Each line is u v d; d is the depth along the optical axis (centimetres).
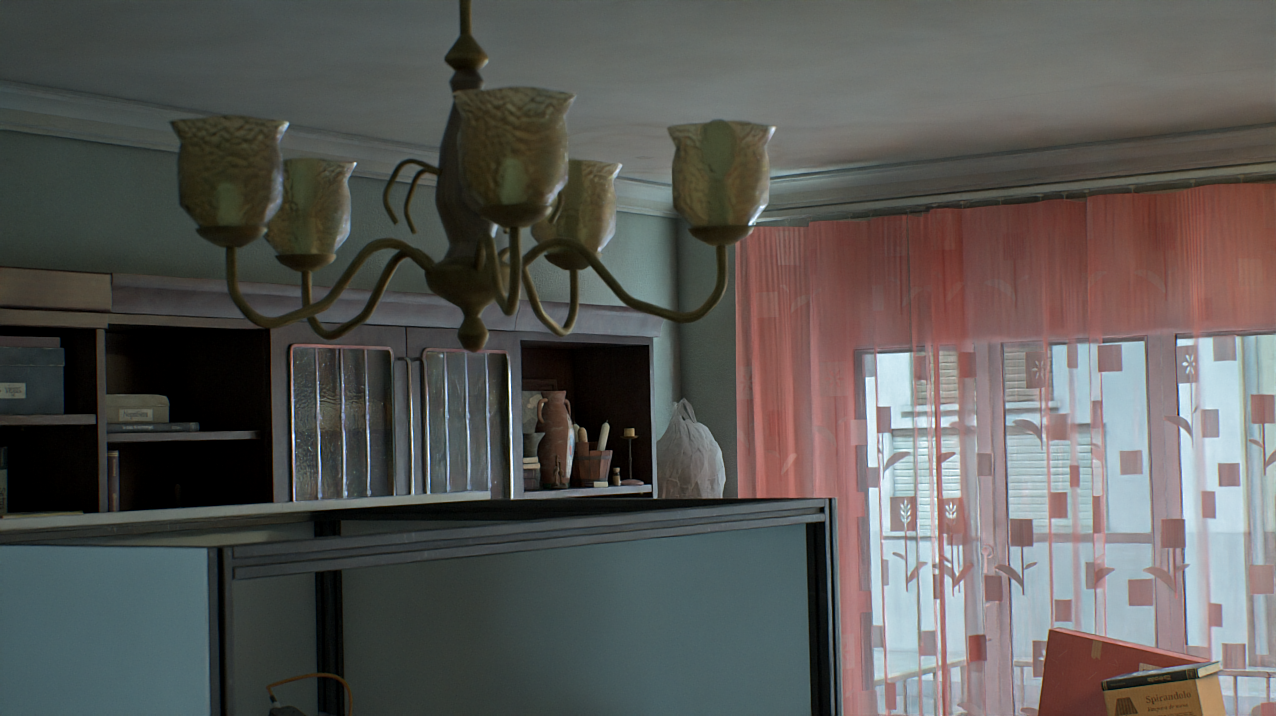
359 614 420.1
